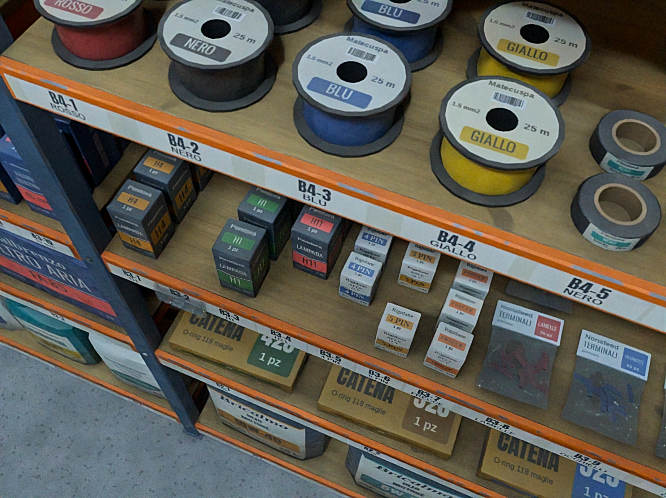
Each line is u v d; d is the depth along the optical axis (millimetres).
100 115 542
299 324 784
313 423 1071
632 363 763
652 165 486
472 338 720
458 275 763
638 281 453
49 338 1473
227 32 524
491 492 1011
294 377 1065
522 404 740
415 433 1022
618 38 594
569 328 795
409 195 486
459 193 485
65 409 1614
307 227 752
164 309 1194
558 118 469
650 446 719
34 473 1529
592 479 994
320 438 1335
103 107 535
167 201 816
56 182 692
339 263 834
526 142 455
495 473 993
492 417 742
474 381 753
